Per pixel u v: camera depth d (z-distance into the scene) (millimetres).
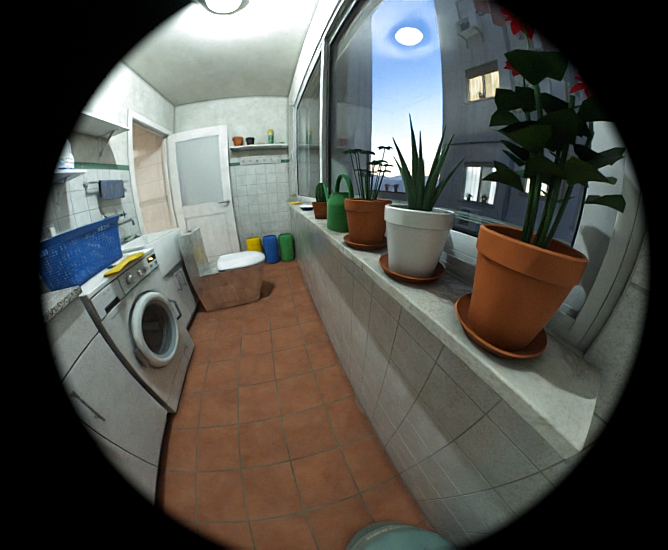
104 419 207
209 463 484
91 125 343
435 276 283
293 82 1554
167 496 251
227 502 344
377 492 465
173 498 257
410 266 267
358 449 661
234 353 1169
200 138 1678
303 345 1306
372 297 601
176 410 665
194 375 932
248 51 939
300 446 663
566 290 89
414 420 431
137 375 495
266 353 1208
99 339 337
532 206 117
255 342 1294
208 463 482
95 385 247
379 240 420
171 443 496
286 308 1719
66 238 262
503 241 116
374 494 458
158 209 1910
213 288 1501
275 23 674
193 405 743
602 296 90
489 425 212
